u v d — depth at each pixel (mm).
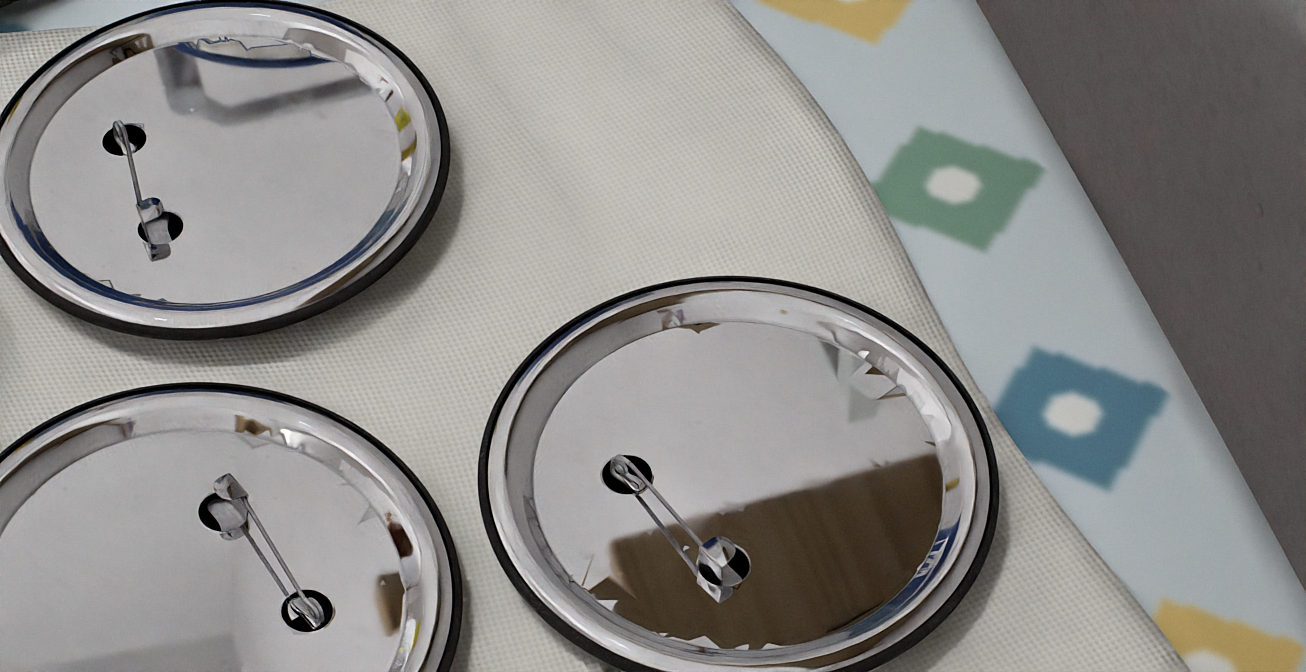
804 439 383
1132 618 371
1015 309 409
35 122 415
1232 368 798
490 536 368
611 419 385
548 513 373
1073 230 421
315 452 377
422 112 416
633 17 445
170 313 388
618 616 362
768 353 393
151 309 388
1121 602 372
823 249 413
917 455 382
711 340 395
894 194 423
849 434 384
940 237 418
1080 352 404
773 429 384
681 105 432
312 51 429
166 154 413
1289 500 778
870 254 413
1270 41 732
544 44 439
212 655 354
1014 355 403
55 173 410
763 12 449
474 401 390
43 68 422
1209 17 766
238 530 367
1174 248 821
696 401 387
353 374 392
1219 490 389
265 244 401
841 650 356
